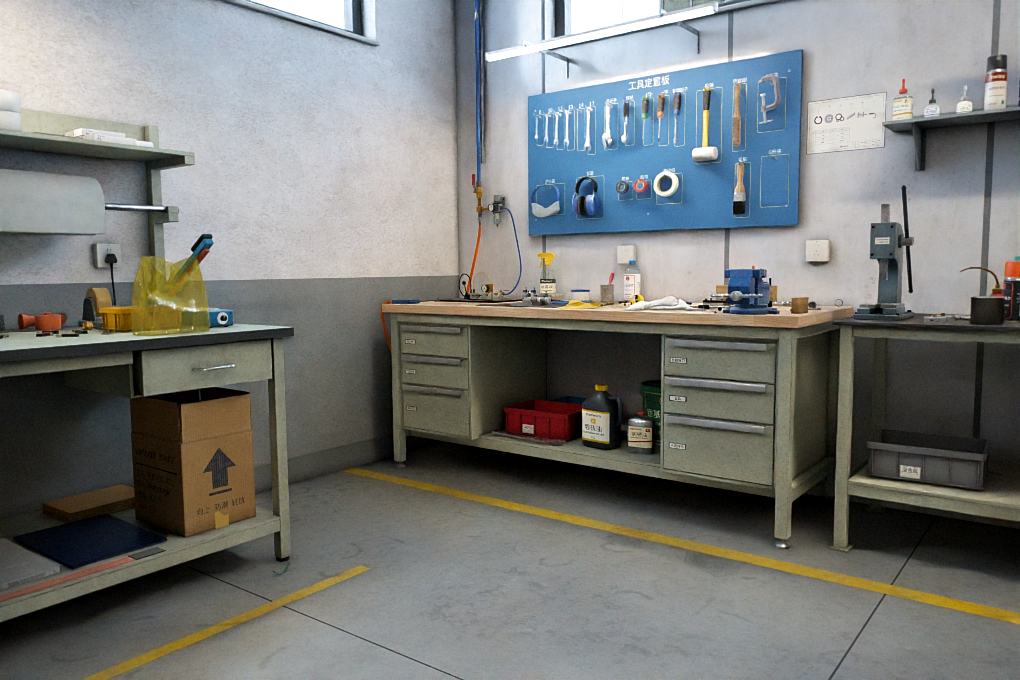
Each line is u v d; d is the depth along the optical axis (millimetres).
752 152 3365
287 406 3572
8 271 2633
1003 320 2418
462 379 3587
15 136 2377
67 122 2729
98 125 2813
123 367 2257
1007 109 2658
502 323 3400
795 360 2837
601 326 3098
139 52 2949
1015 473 2739
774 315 2656
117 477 2963
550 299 3407
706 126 3436
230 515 2549
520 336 3849
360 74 3819
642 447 3226
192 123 3134
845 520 2687
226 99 3249
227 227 3282
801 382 2908
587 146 3858
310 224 3624
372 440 4001
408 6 4054
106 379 2326
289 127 3505
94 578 2144
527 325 3319
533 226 4094
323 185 3673
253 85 3347
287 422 3577
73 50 2762
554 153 3978
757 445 2766
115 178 2901
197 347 2348
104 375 2332
